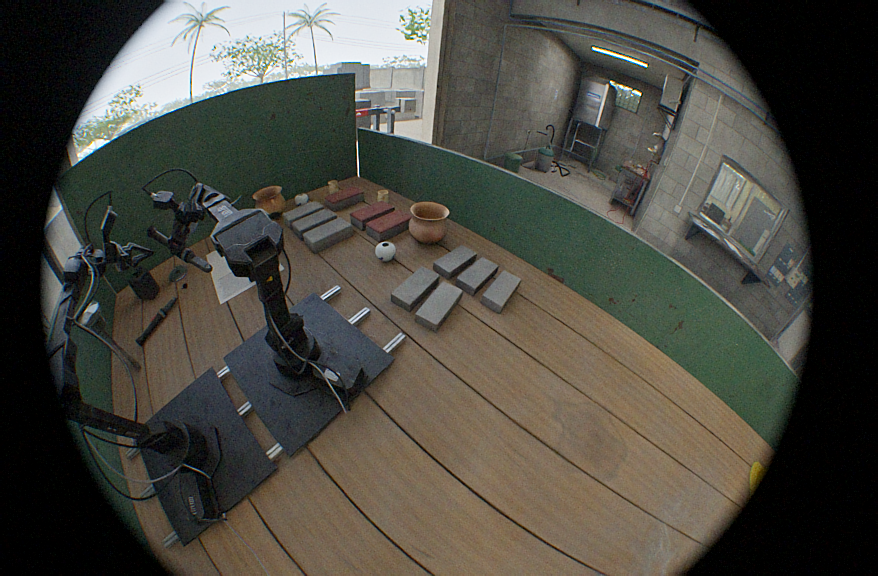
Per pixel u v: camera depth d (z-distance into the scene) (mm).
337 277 949
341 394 601
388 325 813
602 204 4096
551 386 688
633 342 812
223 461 423
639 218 3062
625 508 401
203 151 854
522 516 432
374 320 822
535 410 635
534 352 774
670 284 675
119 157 513
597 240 830
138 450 352
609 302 897
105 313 580
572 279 983
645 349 788
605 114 4582
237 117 891
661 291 711
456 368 722
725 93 1025
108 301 634
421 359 736
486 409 636
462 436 582
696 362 664
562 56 3814
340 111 1293
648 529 335
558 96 4667
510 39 2632
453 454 548
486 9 2037
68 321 154
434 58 2221
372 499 455
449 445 564
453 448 559
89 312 335
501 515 437
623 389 672
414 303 857
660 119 4124
